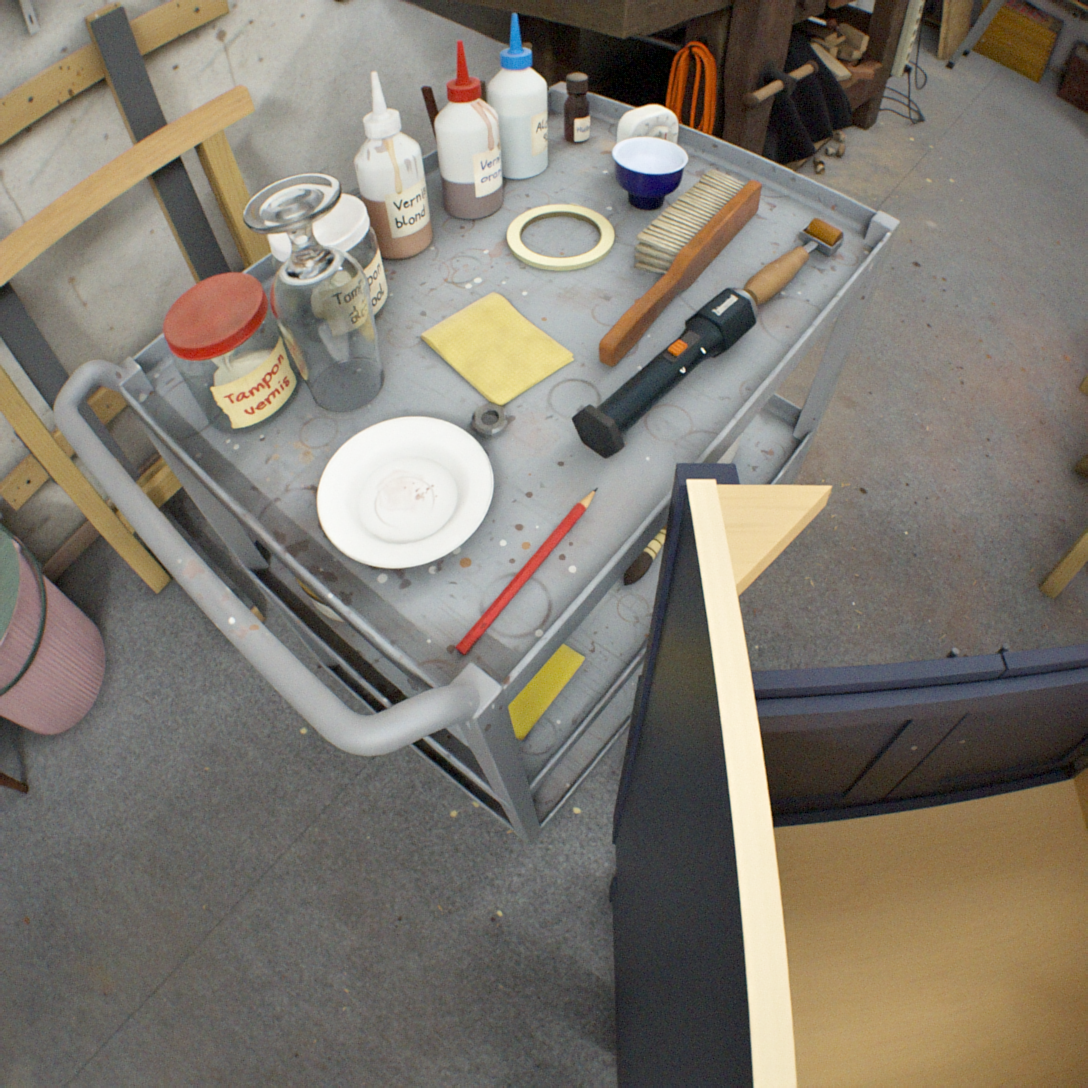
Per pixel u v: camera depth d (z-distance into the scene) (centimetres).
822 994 81.2
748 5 108.0
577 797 115.2
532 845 110.9
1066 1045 68.8
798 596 134.4
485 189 65.2
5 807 106.2
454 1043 92.7
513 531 49.8
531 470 52.4
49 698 107.1
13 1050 79.2
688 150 76.0
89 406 107.9
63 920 96.3
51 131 82.1
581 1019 95.5
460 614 46.6
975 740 85.0
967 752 88.2
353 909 103.9
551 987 98.3
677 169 63.5
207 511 71.2
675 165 67.5
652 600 84.2
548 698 77.5
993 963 80.7
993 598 133.8
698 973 35.6
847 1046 75.4
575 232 67.0
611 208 69.2
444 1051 91.9
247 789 113.6
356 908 104.1
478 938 102.4
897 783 94.9
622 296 62.1
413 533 49.1
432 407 55.4
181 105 100.3
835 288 63.7
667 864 49.6
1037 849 92.2
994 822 96.4
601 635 81.9
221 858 106.7
